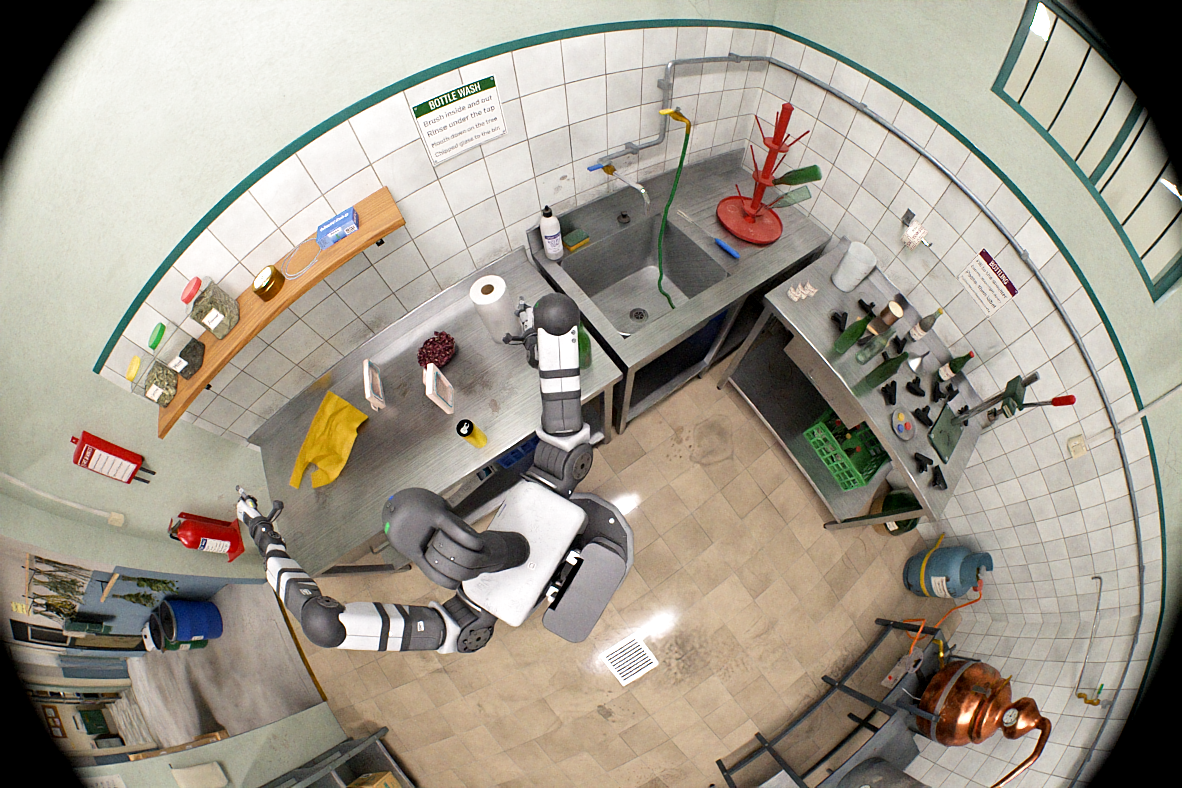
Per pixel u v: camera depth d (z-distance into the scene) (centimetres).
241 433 101.4
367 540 98.2
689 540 172.6
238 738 63.0
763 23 78.8
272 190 56.3
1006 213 51.9
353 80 49.0
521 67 69.1
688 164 135.5
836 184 113.8
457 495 167.5
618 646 154.1
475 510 164.5
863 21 50.5
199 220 45.8
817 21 64.5
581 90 84.2
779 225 134.8
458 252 113.3
